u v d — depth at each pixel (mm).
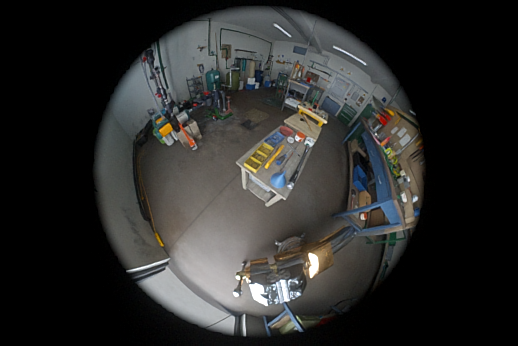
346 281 412
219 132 1447
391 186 289
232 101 2150
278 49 2111
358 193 966
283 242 770
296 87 1512
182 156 1136
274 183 491
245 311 287
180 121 917
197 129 1177
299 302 362
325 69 1924
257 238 806
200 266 549
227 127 1531
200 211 849
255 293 248
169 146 1193
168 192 859
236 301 373
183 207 826
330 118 2750
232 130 1501
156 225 620
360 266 497
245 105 2061
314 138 790
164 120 714
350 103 2293
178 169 1031
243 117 1744
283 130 759
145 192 755
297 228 889
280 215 948
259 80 3056
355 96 1870
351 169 1187
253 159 556
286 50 2017
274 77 3546
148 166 946
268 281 284
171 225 689
